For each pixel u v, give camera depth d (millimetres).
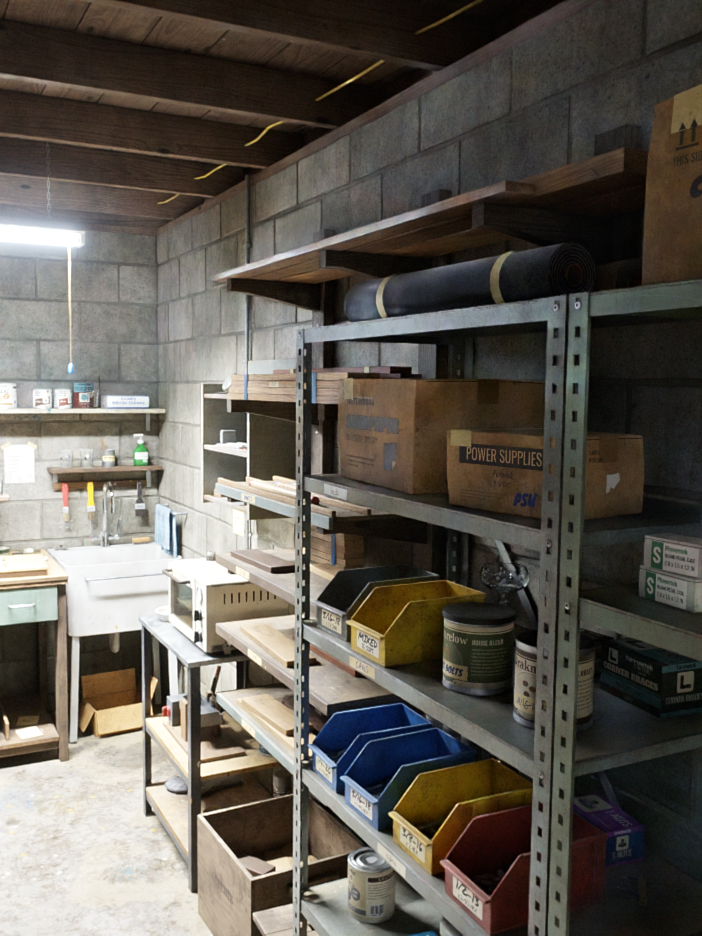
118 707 4443
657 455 1721
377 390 1846
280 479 2952
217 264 3932
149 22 2414
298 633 2102
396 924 2042
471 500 1528
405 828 1702
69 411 4449
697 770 1664
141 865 3230
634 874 1661
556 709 1285
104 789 3833
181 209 4500
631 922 1511
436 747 2032
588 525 1354
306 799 2165
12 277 4472
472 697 1599
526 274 1455
